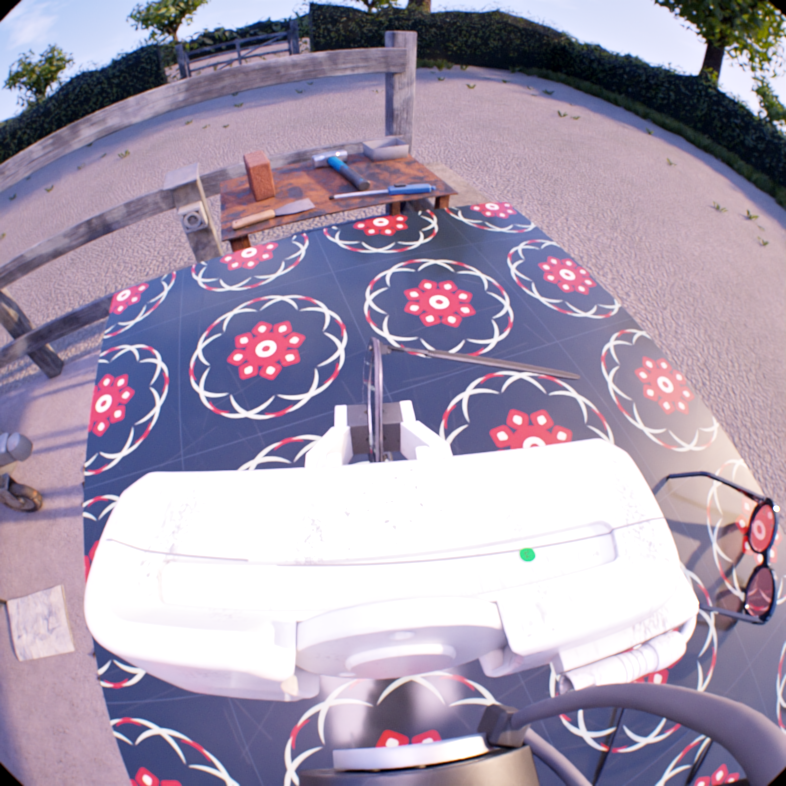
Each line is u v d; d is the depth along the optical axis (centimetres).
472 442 35.8
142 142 400.1
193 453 34.4
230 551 9.8
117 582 8.0
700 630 23.3
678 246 219.2
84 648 74.6
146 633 6.6
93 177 328.7
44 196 327.3
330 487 11.9
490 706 7.0
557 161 299.0
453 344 43.2
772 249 258.2
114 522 9.8
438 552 10.2
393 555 10.0
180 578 9.1
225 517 10.8
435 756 5.3
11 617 71.4
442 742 5.6
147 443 34.8
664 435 36.1
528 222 61.7
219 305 47.3
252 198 85.6
